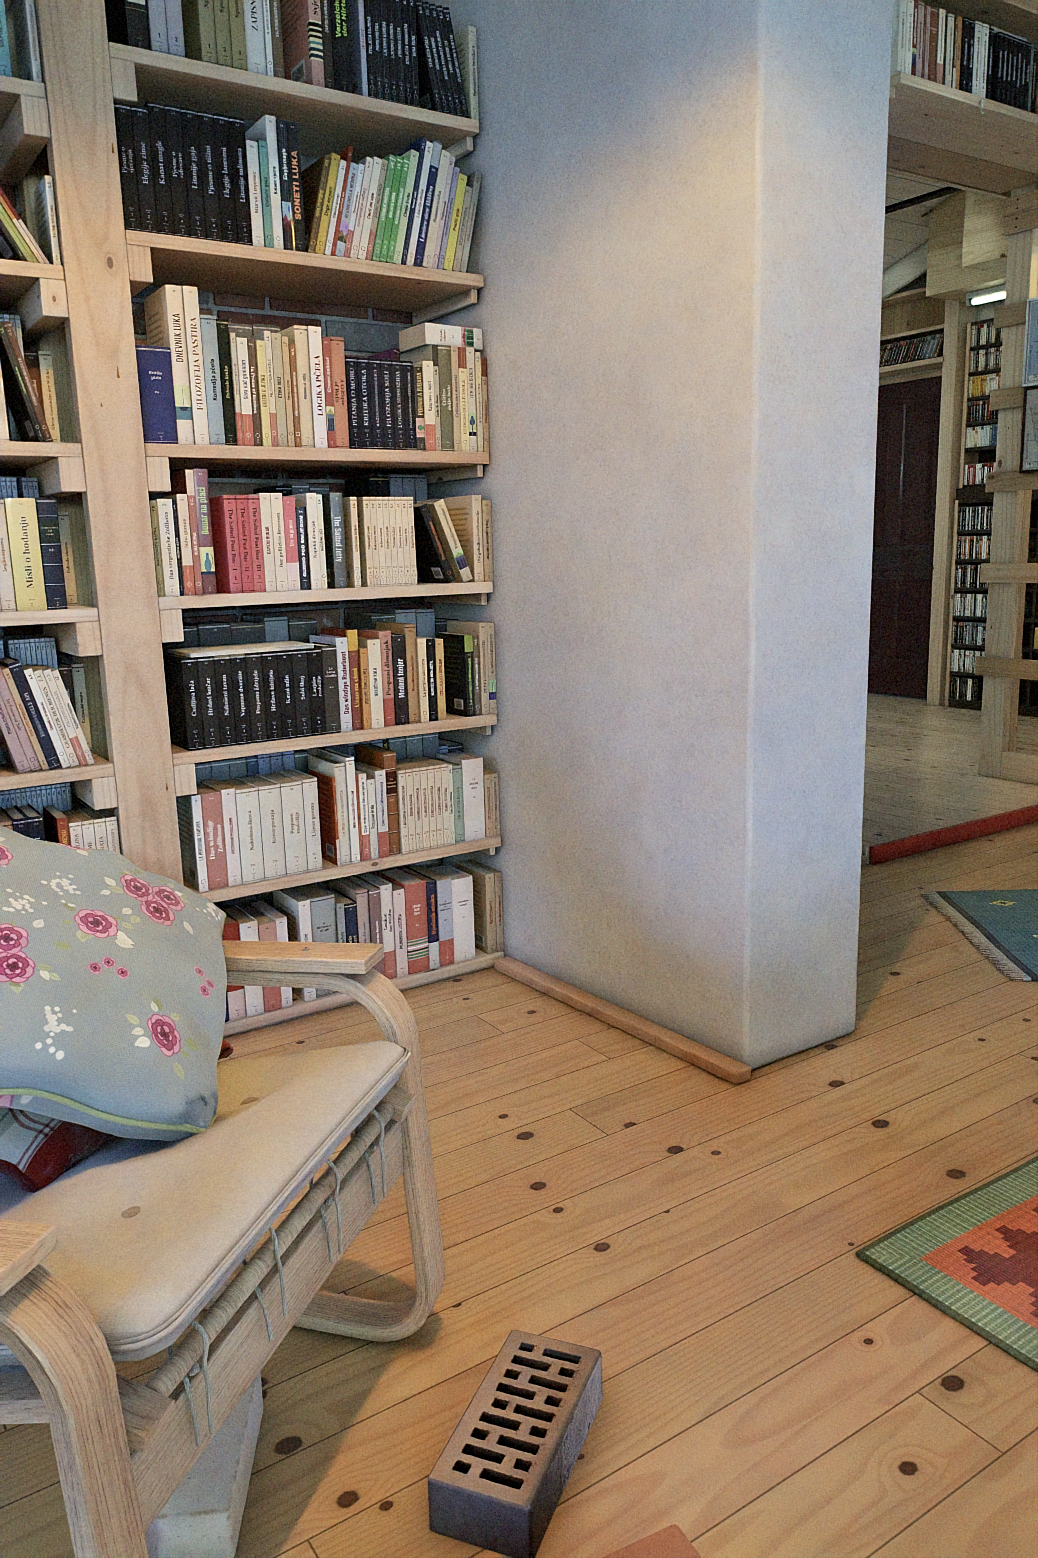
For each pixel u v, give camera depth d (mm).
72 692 2306
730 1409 1362
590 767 2458
